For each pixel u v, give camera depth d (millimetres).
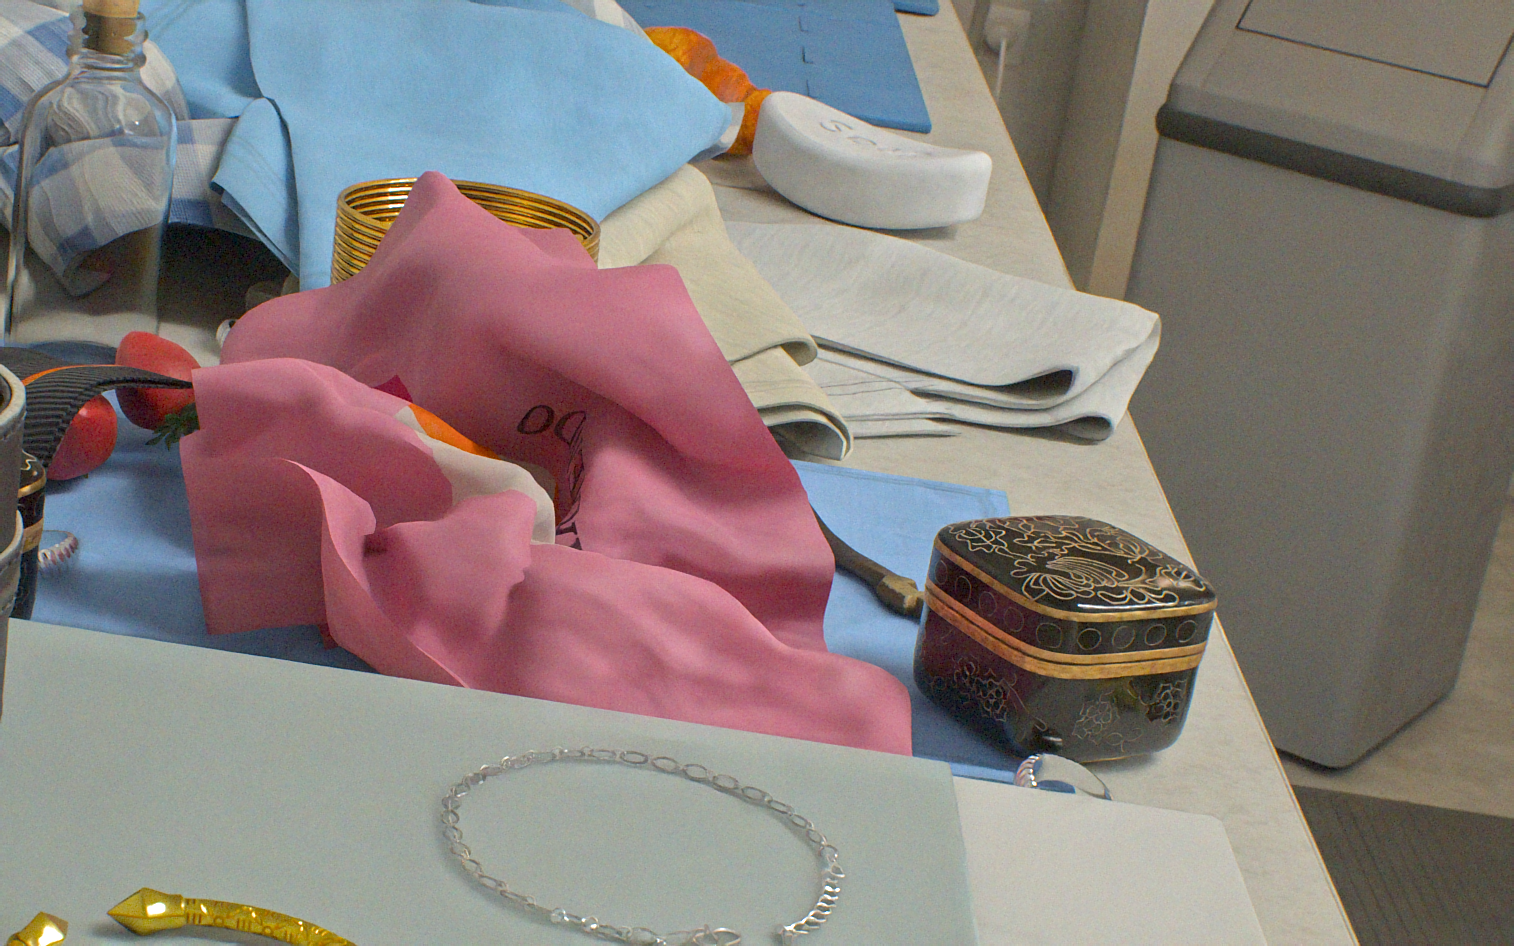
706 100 872
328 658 591
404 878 450
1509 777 3014
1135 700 586
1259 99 2832
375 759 490
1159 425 2965
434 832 467
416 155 813
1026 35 4269
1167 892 493
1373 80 2795
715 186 1049
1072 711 579
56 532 618
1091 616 572
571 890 454
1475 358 2850
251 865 447
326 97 842
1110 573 584
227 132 800
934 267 902
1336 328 2831
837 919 458
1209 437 2935
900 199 1006
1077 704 579
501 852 463
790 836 484
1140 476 789
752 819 488
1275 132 2827
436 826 469
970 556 590
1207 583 592
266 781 476
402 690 518
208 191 788
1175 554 731
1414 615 2967
